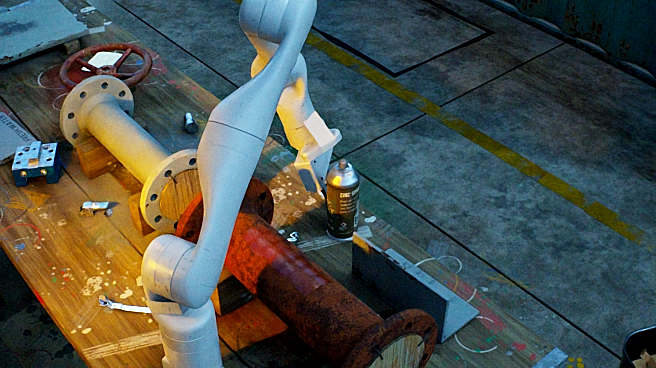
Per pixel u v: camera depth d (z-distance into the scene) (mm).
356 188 1622
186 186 1635
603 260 2709
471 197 2979
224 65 3728
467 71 3673
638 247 2755
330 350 1289
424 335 1300
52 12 2434
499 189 3013
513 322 1513
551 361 1435
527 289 2612
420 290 1451
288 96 1586
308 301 1332
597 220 2870
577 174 3080
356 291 1583
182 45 3884
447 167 3120
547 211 2913
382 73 3659
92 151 1821
